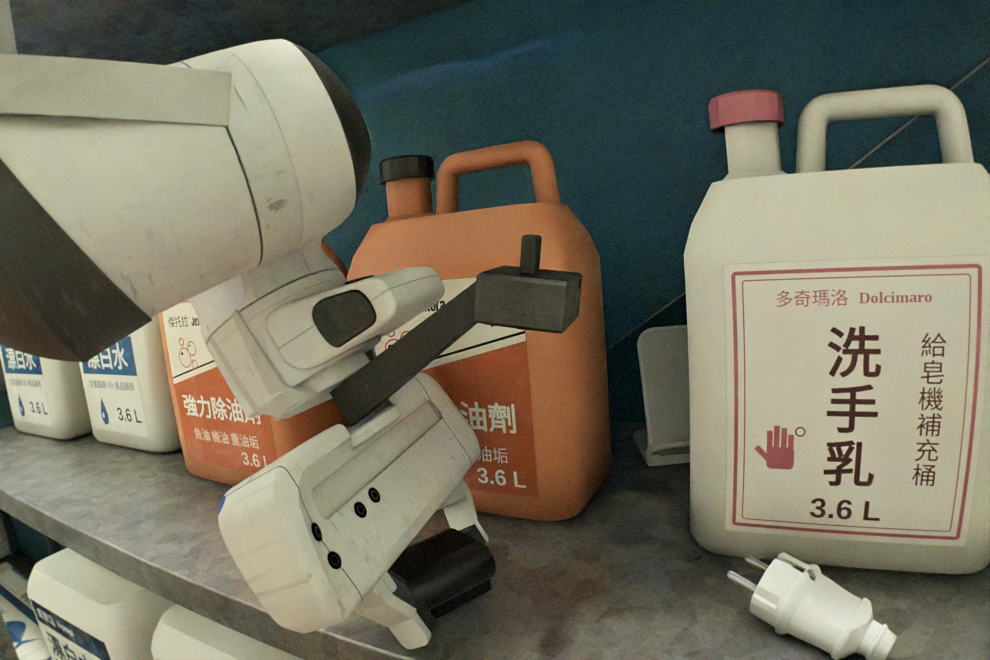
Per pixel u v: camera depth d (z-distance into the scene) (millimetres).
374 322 261
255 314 270
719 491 318
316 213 229
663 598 297
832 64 479
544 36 598
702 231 307
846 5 462
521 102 623
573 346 388
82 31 516
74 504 477
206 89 183
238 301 270
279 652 563
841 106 291
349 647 284
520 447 395
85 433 719
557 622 287
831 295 271
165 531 421
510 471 403
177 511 461
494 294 251
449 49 650
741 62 516
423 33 661
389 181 458
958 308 240
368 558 251
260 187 202
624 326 616
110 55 595
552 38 595
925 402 254
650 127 568
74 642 678
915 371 255
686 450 477
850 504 280
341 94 222
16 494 502
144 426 617
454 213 411
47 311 162
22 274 152
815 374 281
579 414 396
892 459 266
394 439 322
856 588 272
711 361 310
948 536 254
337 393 298
